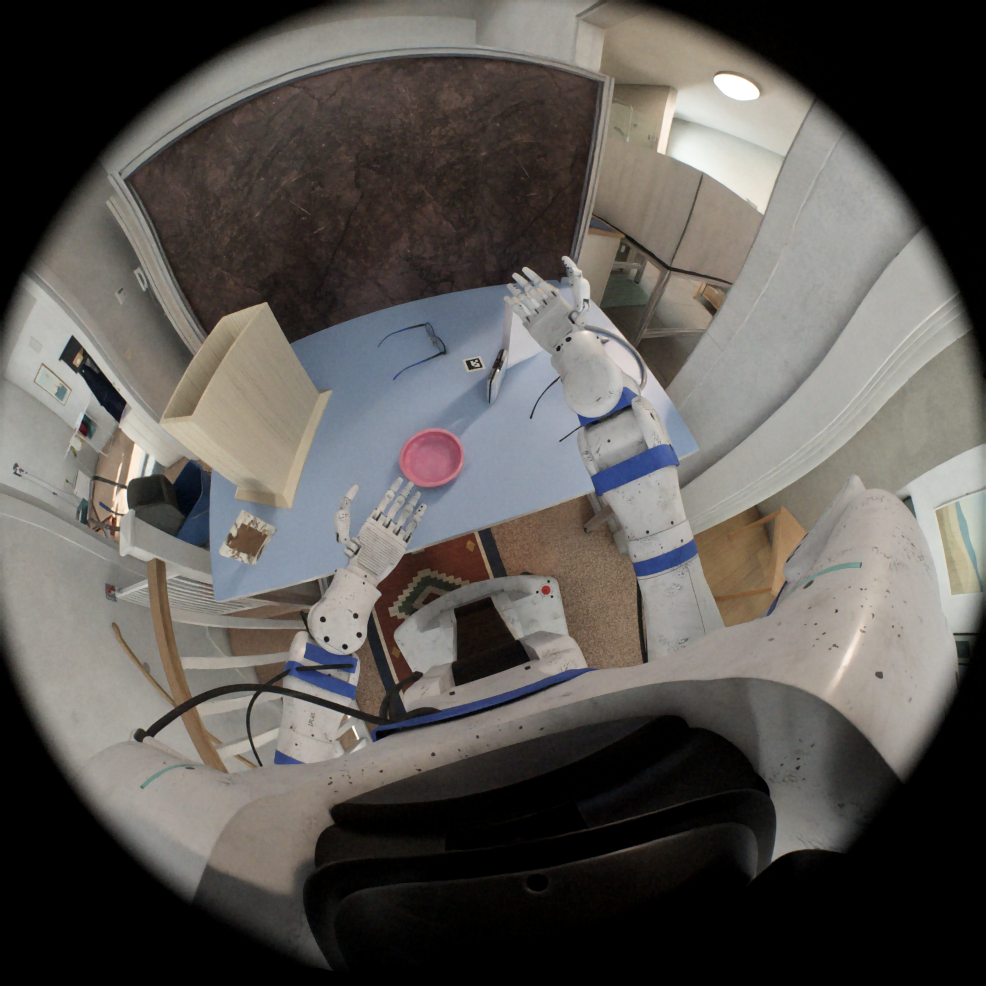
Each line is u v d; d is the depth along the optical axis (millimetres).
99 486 1342
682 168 531
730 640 69
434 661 835
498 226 640
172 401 307
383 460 604
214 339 375
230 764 586
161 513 786
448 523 560
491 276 805
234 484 576
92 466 1320
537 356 719
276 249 457
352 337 746
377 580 433
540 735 99
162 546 387
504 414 650
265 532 509
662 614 282
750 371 476
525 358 708
